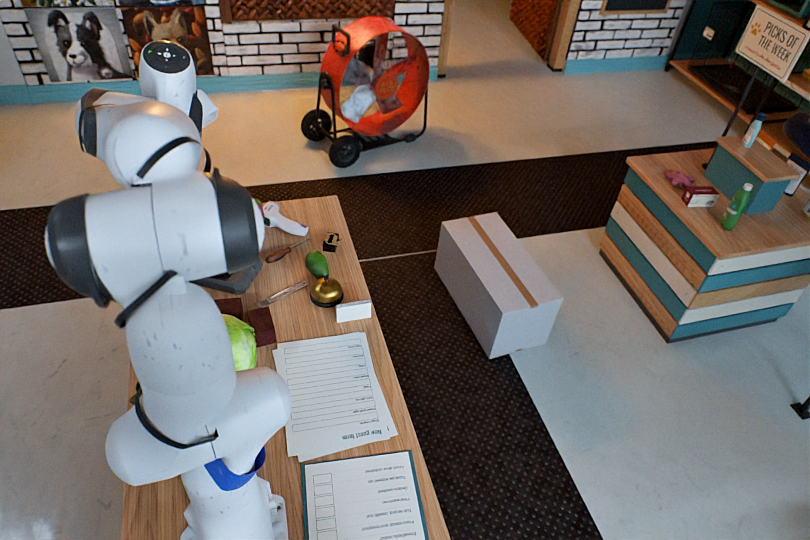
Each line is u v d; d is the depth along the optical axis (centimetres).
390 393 131.1
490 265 260.0
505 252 267.7
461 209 337.7
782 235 246.1
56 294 264.5
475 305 262.5
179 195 61.7
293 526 108.2
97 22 356.9
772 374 269.7
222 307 138.0
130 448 75.9
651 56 499.6
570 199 354.9
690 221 247.3
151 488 110.8
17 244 284.9
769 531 215.1
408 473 117.3
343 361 135.6
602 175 377.5
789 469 234.6
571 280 303.2
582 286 300.7
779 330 290.8
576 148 399.4
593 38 470.8
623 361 267.1
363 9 401.4
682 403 253.2
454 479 218.1
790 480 231.0
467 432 232.9
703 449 237.6
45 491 201.4
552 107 439.3
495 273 256.6
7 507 196.5
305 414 124.7
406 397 242.1
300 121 391.9
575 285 300.7
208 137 368.0
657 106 456.5
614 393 253.7
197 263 62.5
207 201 62.2
